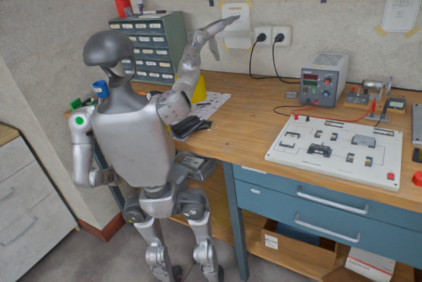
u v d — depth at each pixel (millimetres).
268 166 837
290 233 1357
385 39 1050
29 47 1150
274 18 1220
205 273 1260
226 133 1000
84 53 654
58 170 1478
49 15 1192
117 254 1685
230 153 899
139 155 817
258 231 1462
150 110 748
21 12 1100
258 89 1268
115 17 1493
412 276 1170
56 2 1206
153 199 959
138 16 1318
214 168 1914
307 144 861
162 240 1246
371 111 947
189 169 1821
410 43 1016
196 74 888
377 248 848
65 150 1401
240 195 1045
